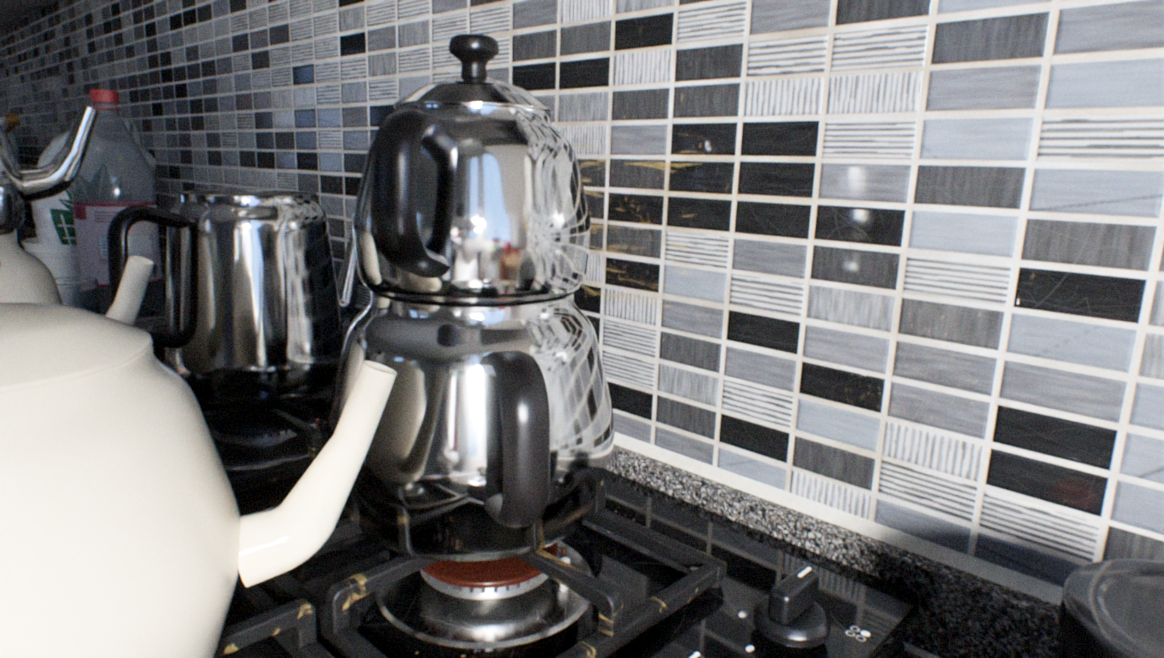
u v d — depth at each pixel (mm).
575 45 582
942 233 413
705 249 522
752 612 399
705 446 544
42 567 208
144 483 234
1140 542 368
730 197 503
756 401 509
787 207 475
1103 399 371
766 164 481
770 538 479
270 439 586
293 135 921
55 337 235
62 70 1610
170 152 1223
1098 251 364
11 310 247
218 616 265
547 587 413
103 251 1066
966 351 412
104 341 247
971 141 397
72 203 1070
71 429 221
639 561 447
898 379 440
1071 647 253
